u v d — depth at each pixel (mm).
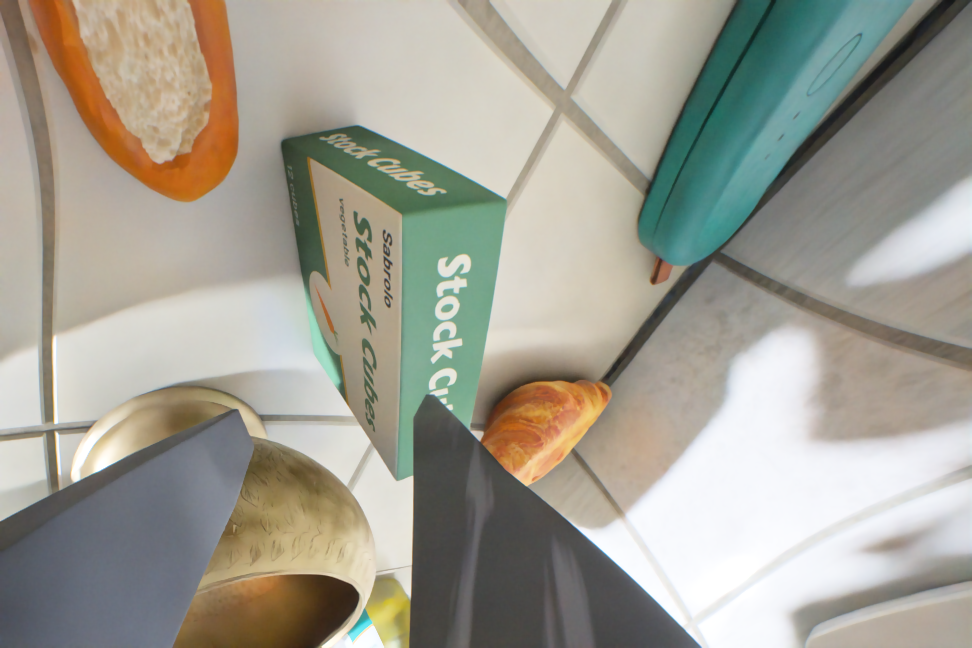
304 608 225
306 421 213
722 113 122
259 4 80
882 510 159
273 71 88
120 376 152
